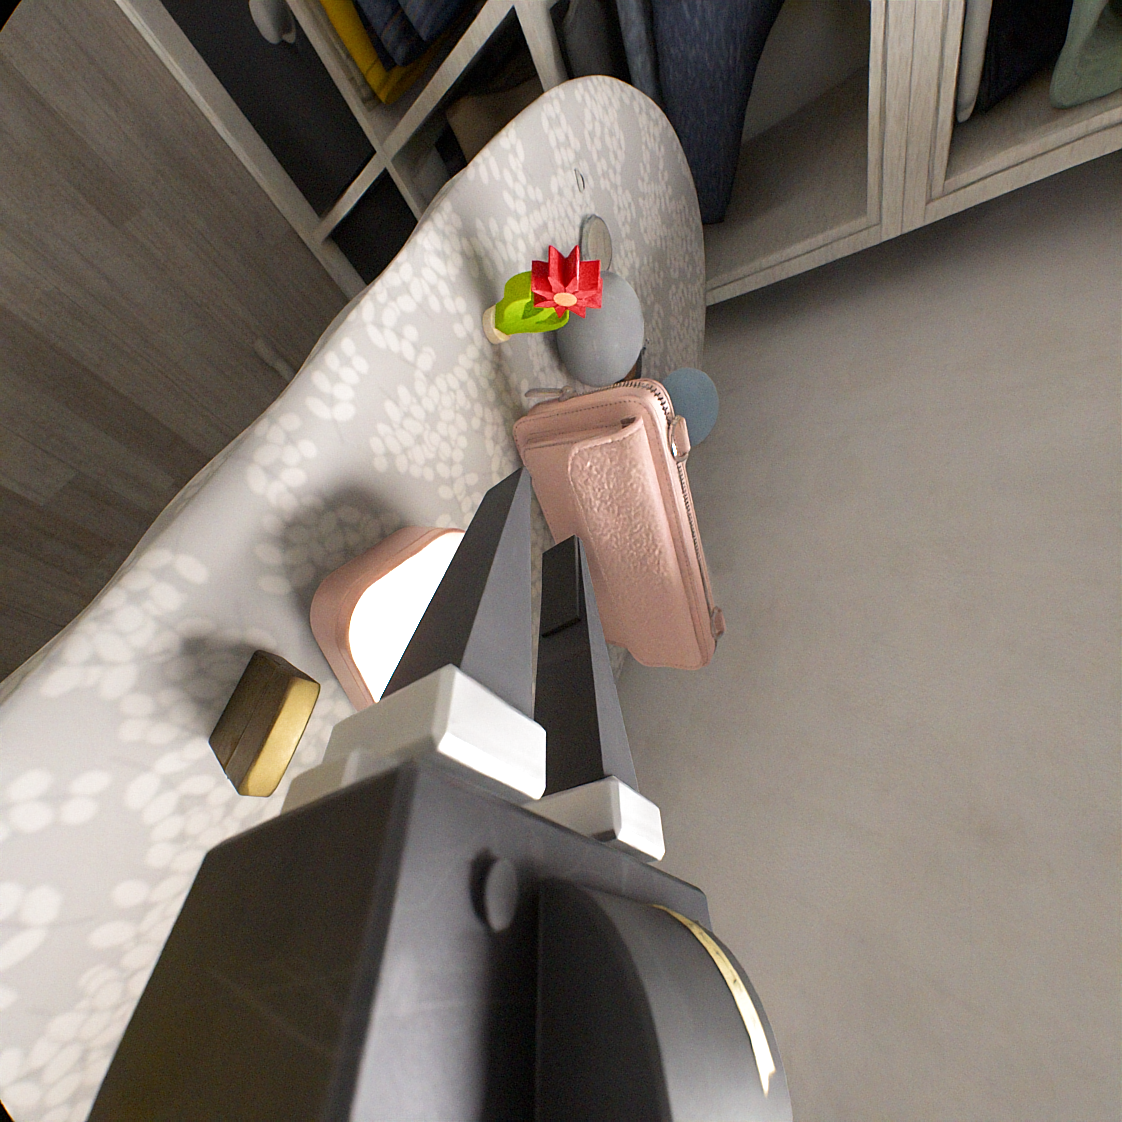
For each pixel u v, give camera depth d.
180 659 0.183
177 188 0.817
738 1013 0.066
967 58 0.418
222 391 0.870
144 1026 0.052
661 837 0.114
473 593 0.091
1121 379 0.375
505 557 0.102
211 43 0.781
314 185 0.894
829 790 0.335
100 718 0.168
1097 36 0.403
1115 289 0.414
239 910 0.052
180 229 0.820
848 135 0.612
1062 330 0.420
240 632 0.197
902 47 0.414
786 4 0.675
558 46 0.551
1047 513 0.352
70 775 0.164
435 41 0.732
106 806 0.171
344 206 0.846
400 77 0.689
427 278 0.257
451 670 0.067
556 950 0.053
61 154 0.721
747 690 0.405
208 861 0.062
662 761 0.416
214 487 0.188
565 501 0.308
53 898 0.164
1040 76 0.462
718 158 0.569
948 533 0.381
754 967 0.310
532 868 0.058
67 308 0.729
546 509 0.327
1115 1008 0.235
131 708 0.173
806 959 0.298
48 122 0.711
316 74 0.728
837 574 0.413
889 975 0.277
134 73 0.777
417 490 0.260
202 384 0.848
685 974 0.058
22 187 0.695
